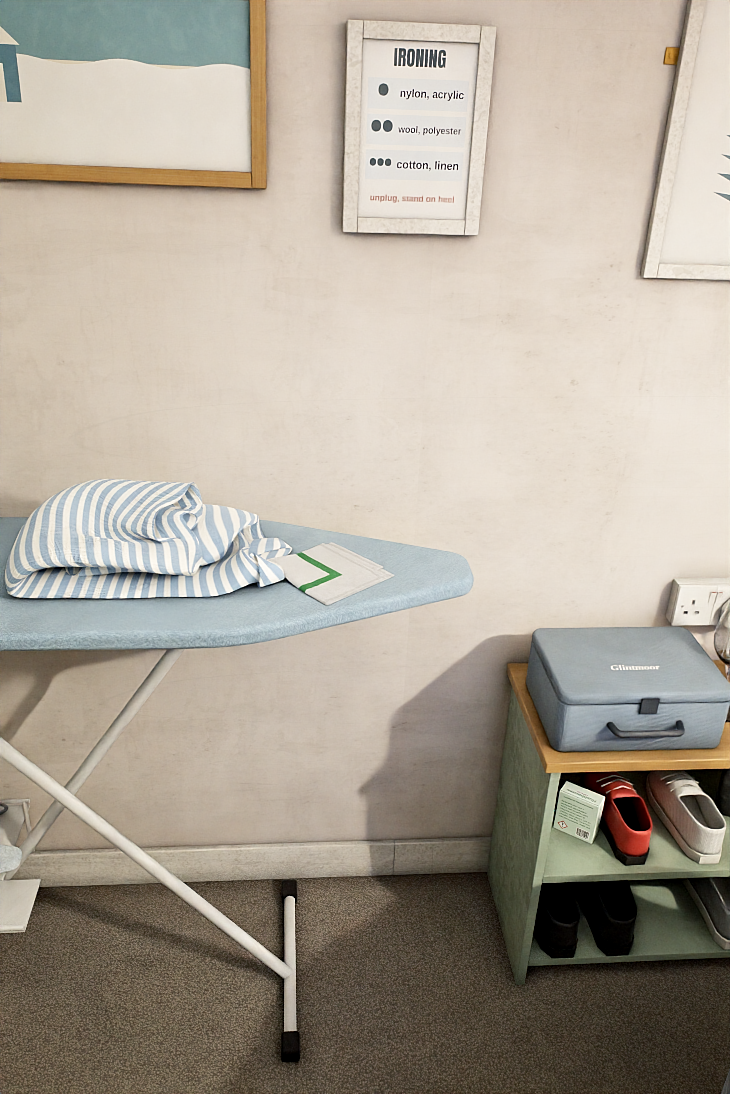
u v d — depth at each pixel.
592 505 1.639
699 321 1.499
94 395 1.478
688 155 1.373
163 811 1.889
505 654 1.774
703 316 1.495
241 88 1.286
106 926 1.857
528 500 1.625
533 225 1.409
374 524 1.623
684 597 1.705
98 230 1.364
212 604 1.266
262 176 1.332
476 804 1.947
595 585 1.717
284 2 1.248
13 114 1.279
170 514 1.323
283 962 1.742
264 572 1.288
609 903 1.838
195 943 1.828
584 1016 1.710
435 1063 1.617
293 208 1.370
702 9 1.277
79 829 1.894
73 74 1.262
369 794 1.911
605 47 1.304
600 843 1.716
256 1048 1.631
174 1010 1.693
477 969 1.795
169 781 1.854
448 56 1.280
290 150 1.334
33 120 1.284
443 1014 1.704
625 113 1.345
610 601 1.736
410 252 1.413
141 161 1.319
